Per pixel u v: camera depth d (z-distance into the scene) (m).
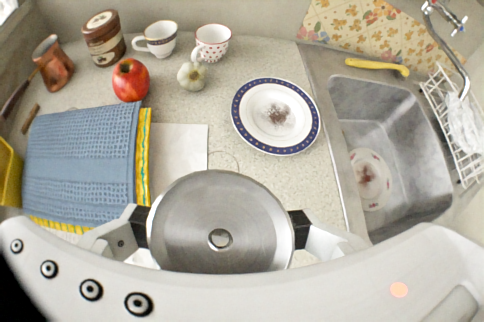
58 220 0.099
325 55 0.451
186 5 0.316
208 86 0.306
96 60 0.239
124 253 0.052
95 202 0.138
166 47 0.286
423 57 0.526
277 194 0.246
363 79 0.449
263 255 0.077
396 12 0.375
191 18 0.345
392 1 0.351
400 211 0.469
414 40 0.458
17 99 0.078
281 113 0.306
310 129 0.295
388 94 0.516
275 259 0.076
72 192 0.128
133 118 0.209
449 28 0.408
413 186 0.482
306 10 0.375
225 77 0.326
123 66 0.211
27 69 0.147
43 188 0.102
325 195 0.262
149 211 0.071
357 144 0.557
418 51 0.500
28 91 0.155
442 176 0.391
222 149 0.258
